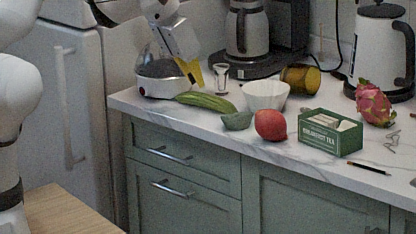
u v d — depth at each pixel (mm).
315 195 2365
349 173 2243
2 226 1875
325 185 2324
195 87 2762
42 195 2173
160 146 2696
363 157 2317
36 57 2843
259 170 2456
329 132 2323
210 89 2744
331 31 2933
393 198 2157
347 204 2295
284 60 2849
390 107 2488
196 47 2496
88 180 2844
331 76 2804
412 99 2630
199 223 2679
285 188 2425
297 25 2861
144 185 2791
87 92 2733
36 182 3027
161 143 2690
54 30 2750
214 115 2575
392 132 2441
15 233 1887
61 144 2882
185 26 2465
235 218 2564
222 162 2549
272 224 2491
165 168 2696
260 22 2797
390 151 2342
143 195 2807
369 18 2561
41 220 2069
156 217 2796
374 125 2450
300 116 2386
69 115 2816
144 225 2843
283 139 2416
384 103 2454
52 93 2841
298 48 2891
